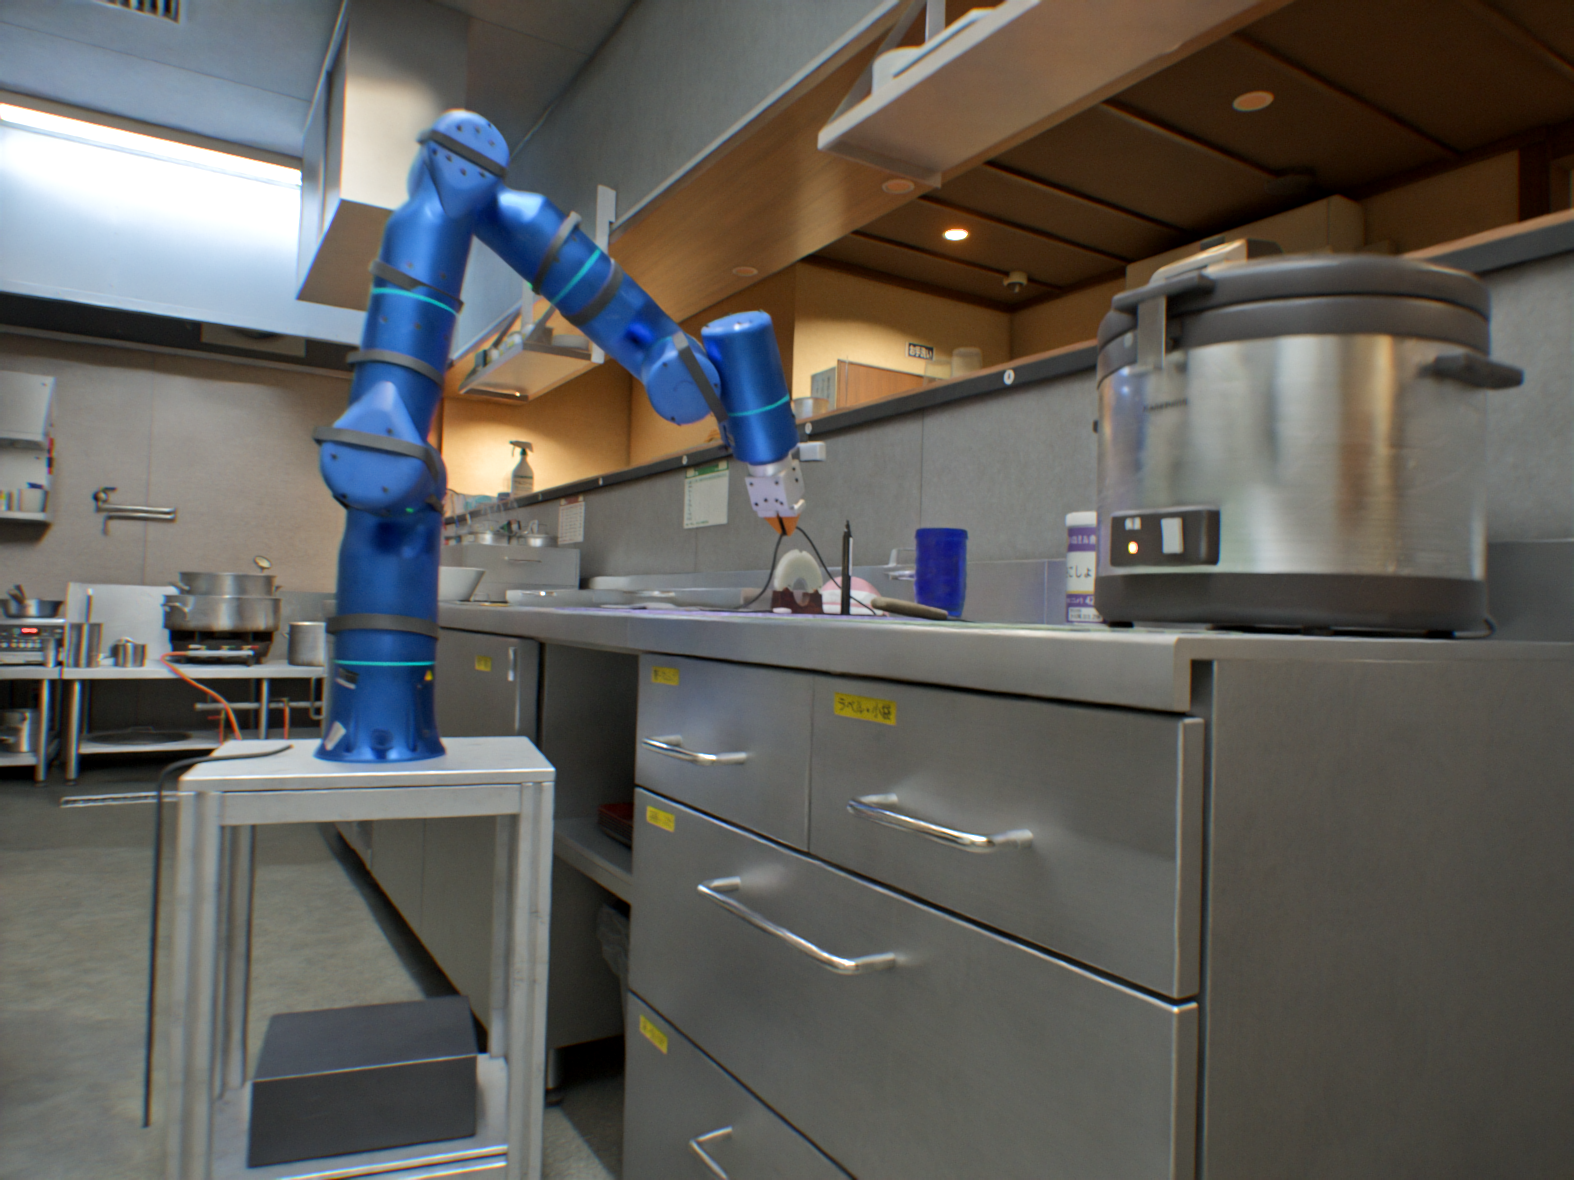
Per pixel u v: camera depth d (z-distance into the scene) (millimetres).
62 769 4540
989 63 1441
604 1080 1723
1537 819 770
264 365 5183
